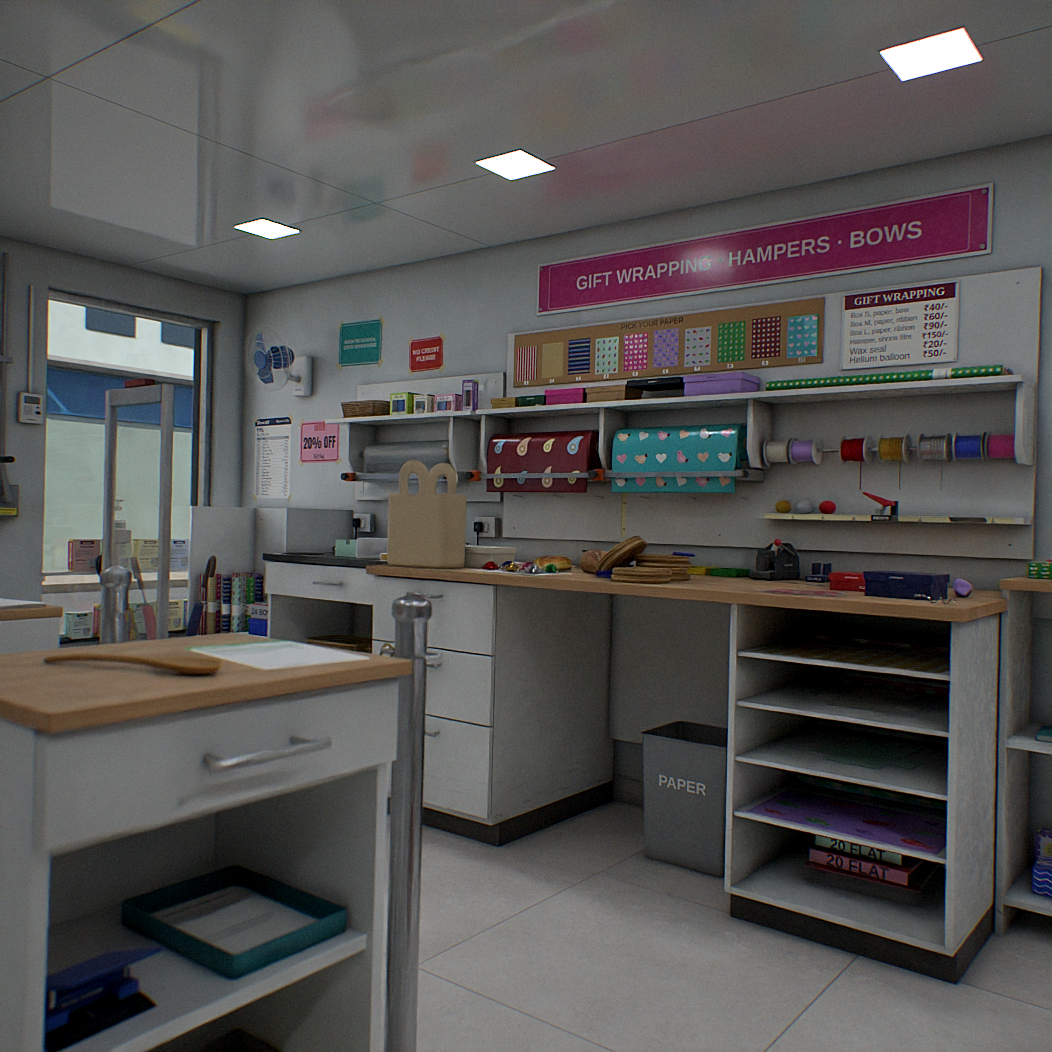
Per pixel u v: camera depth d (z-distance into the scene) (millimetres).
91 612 4550
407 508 3377
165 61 2532
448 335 4302
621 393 3534
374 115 2828
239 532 5022
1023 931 2630
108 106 2826
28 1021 885
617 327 3729
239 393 5190
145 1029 999
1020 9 2183
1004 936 2594
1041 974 2382
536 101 2704
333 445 4757
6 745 914
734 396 3216
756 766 2743
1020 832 2773
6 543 4255
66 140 3098
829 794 2816
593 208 3613
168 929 1178
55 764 877
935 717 2473
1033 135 2869
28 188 3577
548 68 2506
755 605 2715
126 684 1003
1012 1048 2040
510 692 3199
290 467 4959
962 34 2290
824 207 3264
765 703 2597
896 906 2520
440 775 3247
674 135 2917
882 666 2412
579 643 3517
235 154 3169
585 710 3558
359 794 1244
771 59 2432
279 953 1150
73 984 944
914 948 2369
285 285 4970
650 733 3151
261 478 5100
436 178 3337
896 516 2963
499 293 4126
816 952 2458
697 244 3544
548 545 3949
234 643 1313
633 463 3506
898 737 2866
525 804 3278
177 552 4899
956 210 3002
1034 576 2717
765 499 3356
